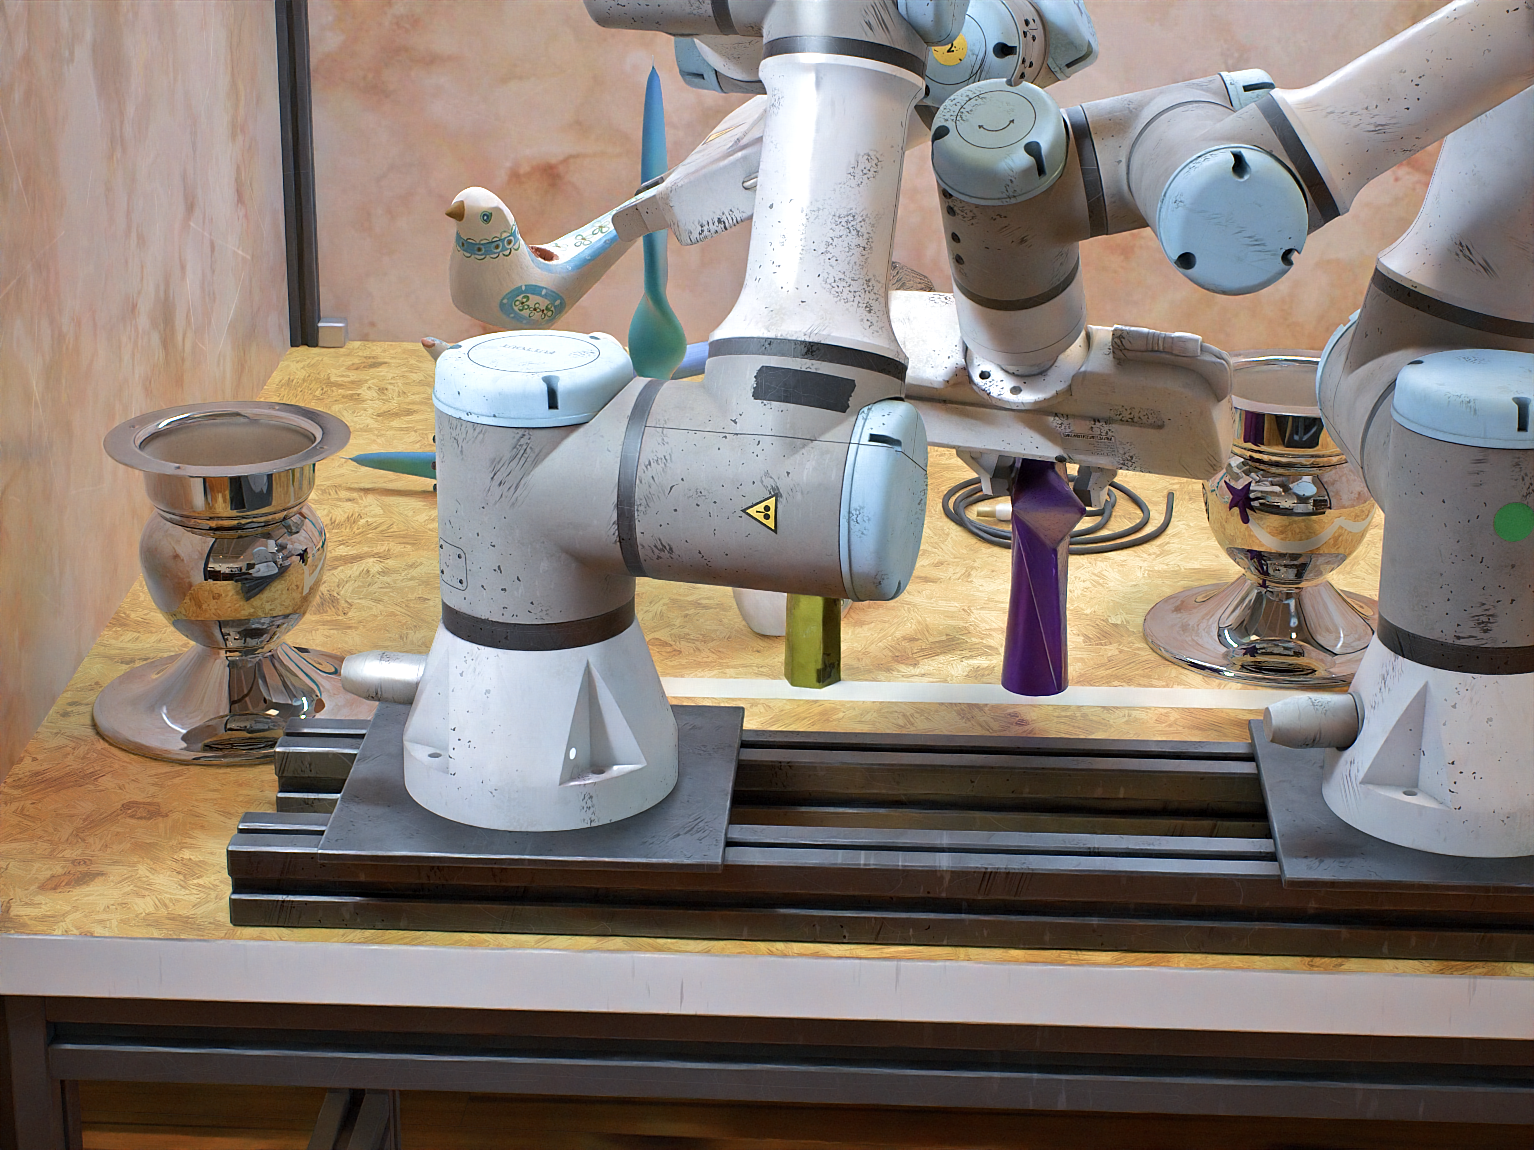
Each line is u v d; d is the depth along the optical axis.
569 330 2.375
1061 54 1.735
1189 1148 2.905
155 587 1.680
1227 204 1.400
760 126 1.795
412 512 2.032
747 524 1.422
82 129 1.769
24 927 1.492
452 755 1.486
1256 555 1.789
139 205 1.902
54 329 1.721
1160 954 1.474
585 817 1.485
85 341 1.786
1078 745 1.594
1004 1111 2.964
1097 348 1.624
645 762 1.498
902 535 1.440
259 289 2.254
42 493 1.705
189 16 2.020
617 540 1.444
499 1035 1.515
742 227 2.342
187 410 1.727
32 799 1.624
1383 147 1.418
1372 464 1.502
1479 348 1.524
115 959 1.488
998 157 1.496
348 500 2.053
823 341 1.421
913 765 1.572
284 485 1.662
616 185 2.336
